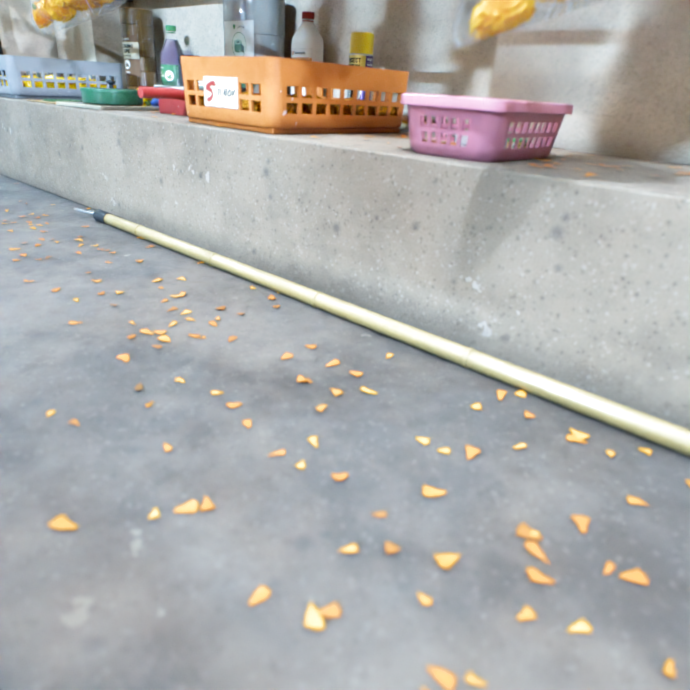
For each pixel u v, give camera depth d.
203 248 1.076
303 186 0.839
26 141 1.517
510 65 0.975
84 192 1.363
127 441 0.500
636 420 0.549
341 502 0.443
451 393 0.616
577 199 0.572
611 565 0.395
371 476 0.475
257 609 0.347
